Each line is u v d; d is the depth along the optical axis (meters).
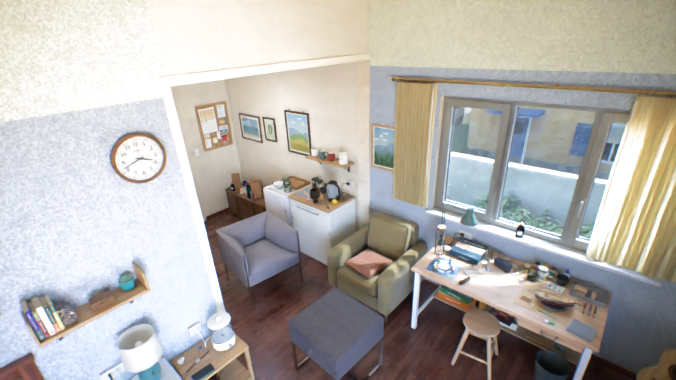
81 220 1.928
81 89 1.776
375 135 3.723
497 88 2.752
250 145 5.453
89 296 2.060
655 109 2.142
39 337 1.796
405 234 3.591
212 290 2.720
